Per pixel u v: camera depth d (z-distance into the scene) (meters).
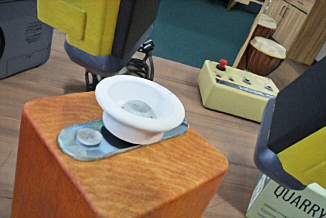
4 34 0.343
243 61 2.669
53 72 0.432
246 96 0.473
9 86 0.373
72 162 0.108
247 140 0.448
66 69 0.451
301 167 0.063
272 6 4.803
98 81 0.359
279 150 0.065
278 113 0.070
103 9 0.056
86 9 0.058
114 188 0.104
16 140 0.304
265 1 2.066
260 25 2.415
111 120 0.119
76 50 0.065
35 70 0.422
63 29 0.062
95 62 0.065
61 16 0.060
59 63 0.459
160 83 0.512
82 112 0.134
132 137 0.118
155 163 0.122
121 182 0.108
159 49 2.214
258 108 0.484
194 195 0.122
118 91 0.132
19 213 0.144
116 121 0.116
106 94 0.117
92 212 0.096
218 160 0.137
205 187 0.126
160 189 0.111
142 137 0.119
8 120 0.324
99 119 0.130
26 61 0.396
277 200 0.295
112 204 0.099
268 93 0.497
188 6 2.068
